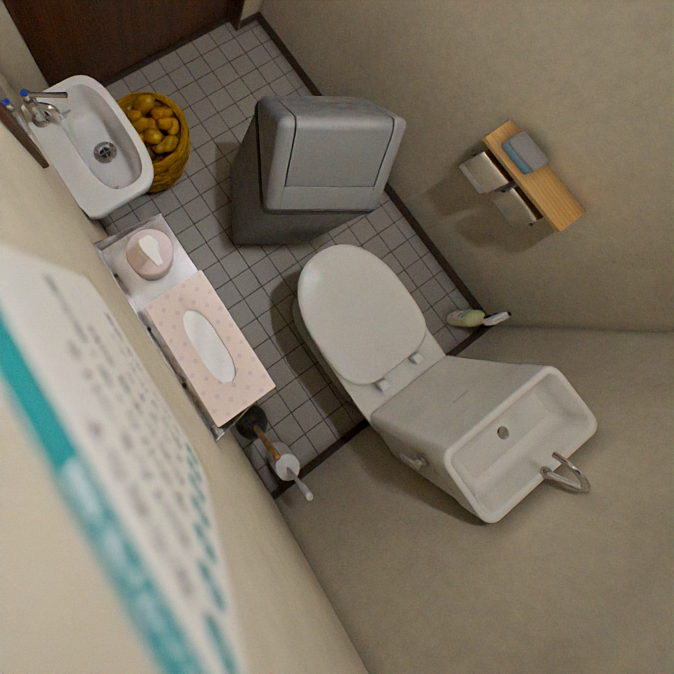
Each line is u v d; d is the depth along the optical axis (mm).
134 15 1659
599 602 709
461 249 1708
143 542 142
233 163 1780
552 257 1356
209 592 177
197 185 1875
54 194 604
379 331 1362
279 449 1593
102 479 141
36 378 140
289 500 1517
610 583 724
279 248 1843
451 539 984
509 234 1455
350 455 1545
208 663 133
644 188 1023
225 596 196
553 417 1038
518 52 1102
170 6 1740
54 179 778
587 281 1294
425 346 1414
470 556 918
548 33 1019
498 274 1605
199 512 251
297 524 1368
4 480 93
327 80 1860
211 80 1991
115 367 272
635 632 649
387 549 1066
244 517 450
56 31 1493
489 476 996
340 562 1119
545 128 1149
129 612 106
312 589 744
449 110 1389
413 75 1438
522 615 759
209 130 1936
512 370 1085
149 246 596
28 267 216
